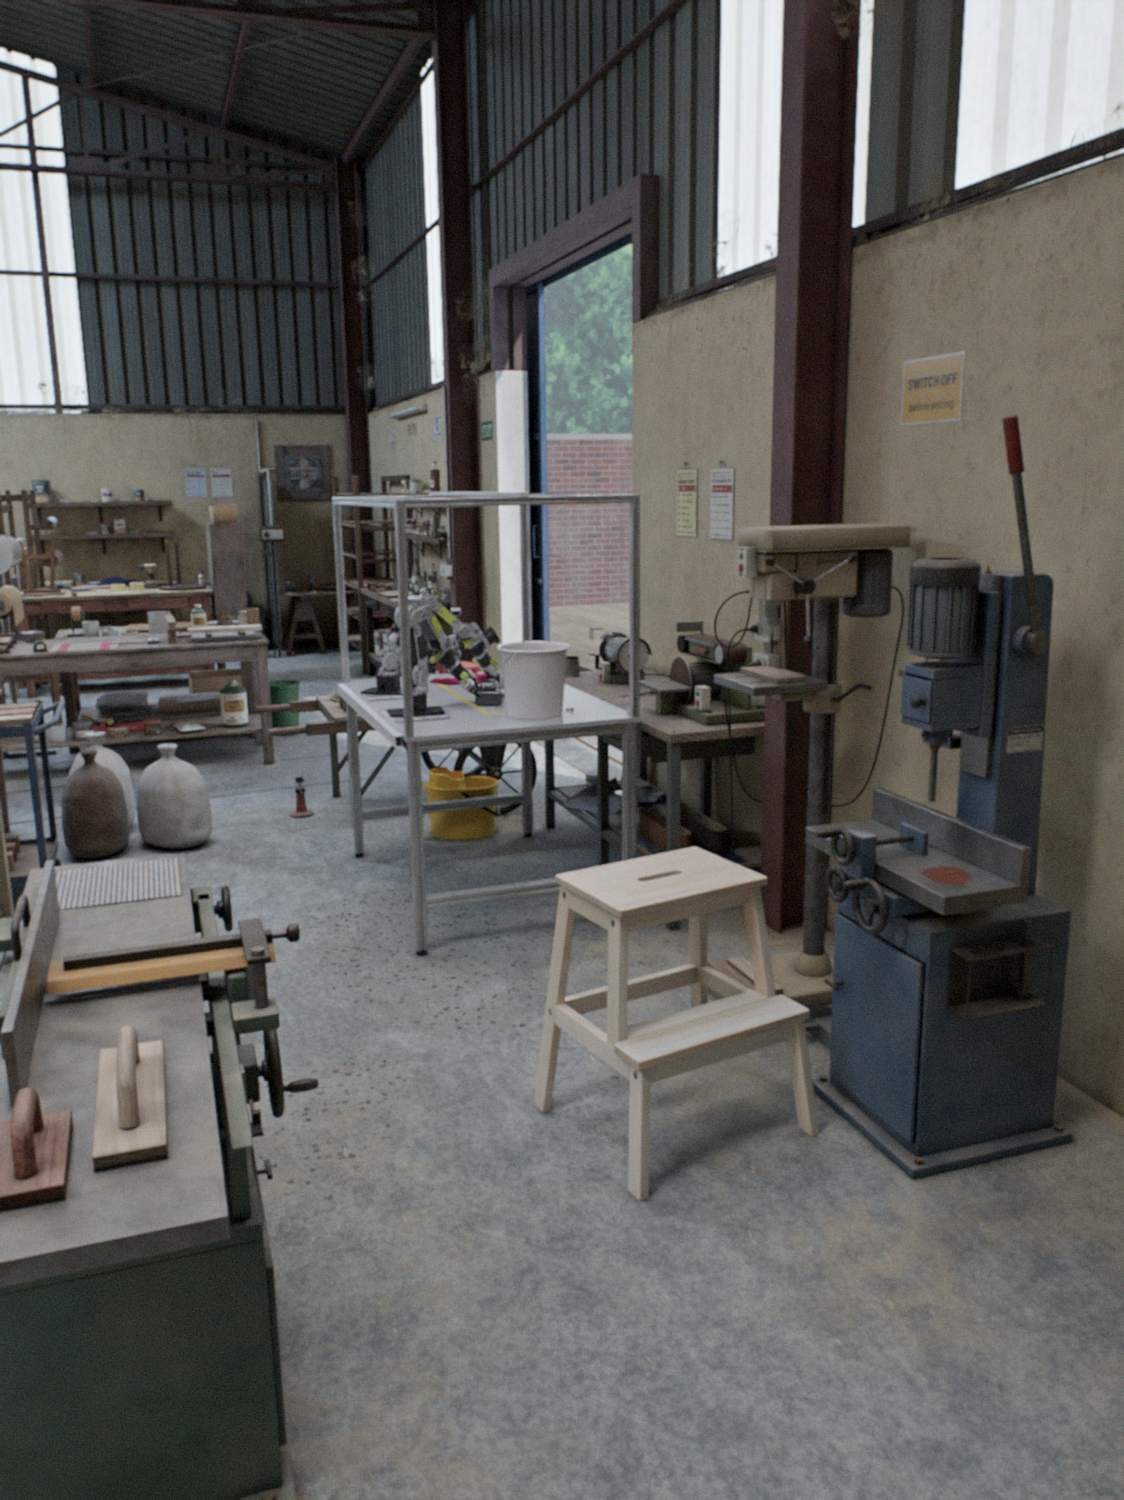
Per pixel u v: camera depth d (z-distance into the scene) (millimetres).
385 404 11762
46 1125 1533
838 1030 3188
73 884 2544
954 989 2835
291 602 12346
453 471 8562
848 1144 3029
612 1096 3285
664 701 4668
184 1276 1858
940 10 3589
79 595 9806
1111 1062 3150
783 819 4319
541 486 8105
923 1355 2296
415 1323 2406
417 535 9743
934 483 3648
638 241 5581
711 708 4552
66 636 7773
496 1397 2207
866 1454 2065
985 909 2924
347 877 5168
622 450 16323
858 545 3587
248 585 12540
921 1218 2721
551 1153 3010
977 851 2845
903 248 3695
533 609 8634
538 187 7129
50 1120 1545
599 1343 2342
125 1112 1522
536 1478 2026
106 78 11138
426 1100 3280
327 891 4992
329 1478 2033
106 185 11448
